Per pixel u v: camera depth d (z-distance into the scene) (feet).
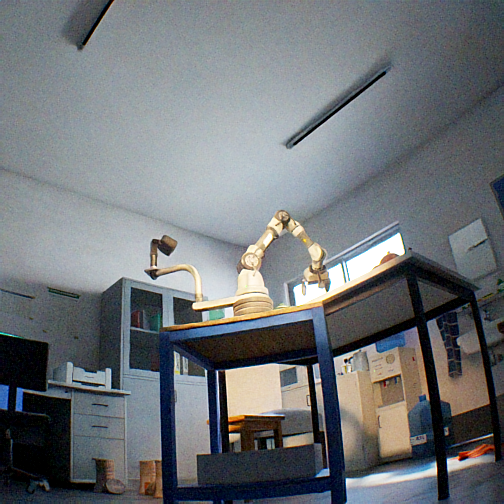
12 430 9.297
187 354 4.718
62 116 11.336
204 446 10.926
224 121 11.844
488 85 10.387
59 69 9.965
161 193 14.575
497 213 9.842
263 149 12.885
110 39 9.356
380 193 13.695
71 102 10.933
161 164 13.303
